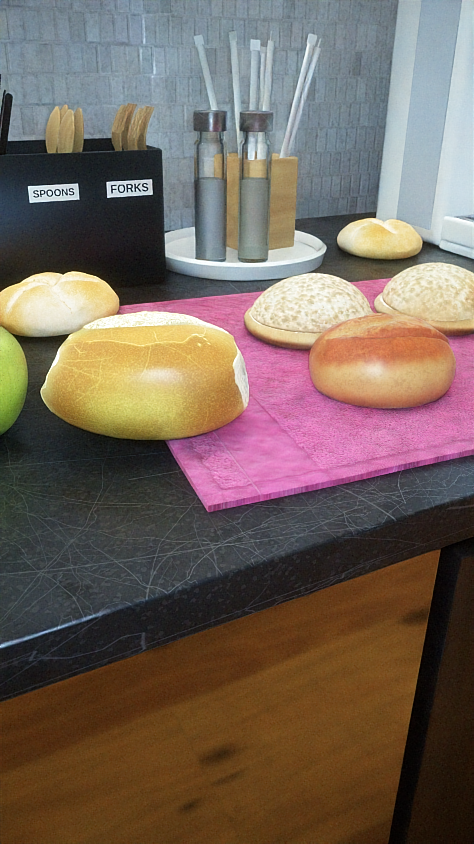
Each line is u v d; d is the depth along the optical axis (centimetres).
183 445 40.8
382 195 94.1
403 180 89.7
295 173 79.2
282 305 54.4
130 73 84.0
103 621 29.1
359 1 93.4
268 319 54.9
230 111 91.5
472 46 77.3
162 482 37.9
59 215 64.5
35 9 76.9
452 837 59.0
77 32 79.7
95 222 66.3
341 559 34.5
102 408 38.1
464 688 49.5
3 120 58.7
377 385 43.8
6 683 28.1
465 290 57.7
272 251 81.0
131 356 37.8
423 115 84.4
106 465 39.4
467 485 38.1
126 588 30.3
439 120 82.3
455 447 41.0
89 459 40.0
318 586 34.5
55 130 67.5
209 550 32.7
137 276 70.4
